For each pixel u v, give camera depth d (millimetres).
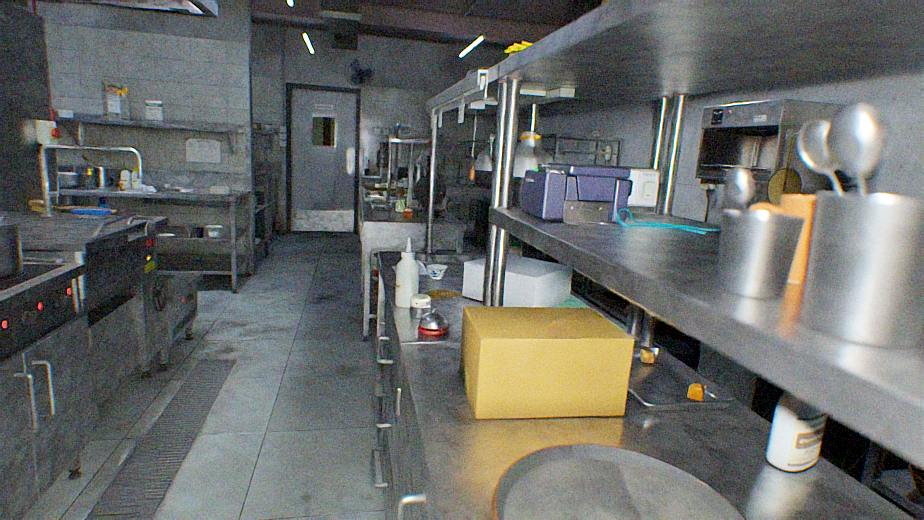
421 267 2086
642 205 1328
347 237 7606
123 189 4264
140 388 2747
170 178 4822
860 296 404
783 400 862
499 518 684
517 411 977
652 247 822
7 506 1510
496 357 947
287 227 7719
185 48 4655
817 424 855
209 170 4901
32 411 1558
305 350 3386
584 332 1005
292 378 2974
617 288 662
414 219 3661
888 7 545
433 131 2363
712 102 3734
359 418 2585
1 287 1566
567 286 1788
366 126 7655
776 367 413
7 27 2666
